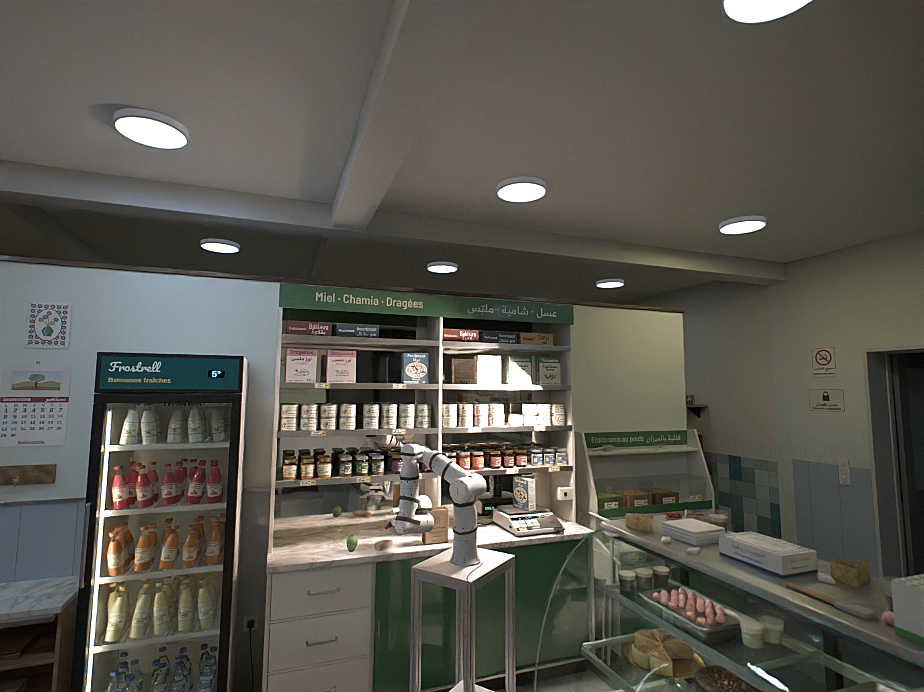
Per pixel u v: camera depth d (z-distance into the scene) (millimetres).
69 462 2752
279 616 2590
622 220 3617
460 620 2783
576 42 1775
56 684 2320
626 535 1823
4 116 2295
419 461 2858
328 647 2659
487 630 2976
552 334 3575
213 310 3065
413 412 3173
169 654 2773
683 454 4198
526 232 3831
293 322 2968
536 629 3108
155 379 2370
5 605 2341
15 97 2144
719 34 1734
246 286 3142
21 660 2333
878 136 2418
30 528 2669
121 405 2544
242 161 2721
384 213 3453
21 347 2723
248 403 3088
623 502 3774
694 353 5780
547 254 3907
